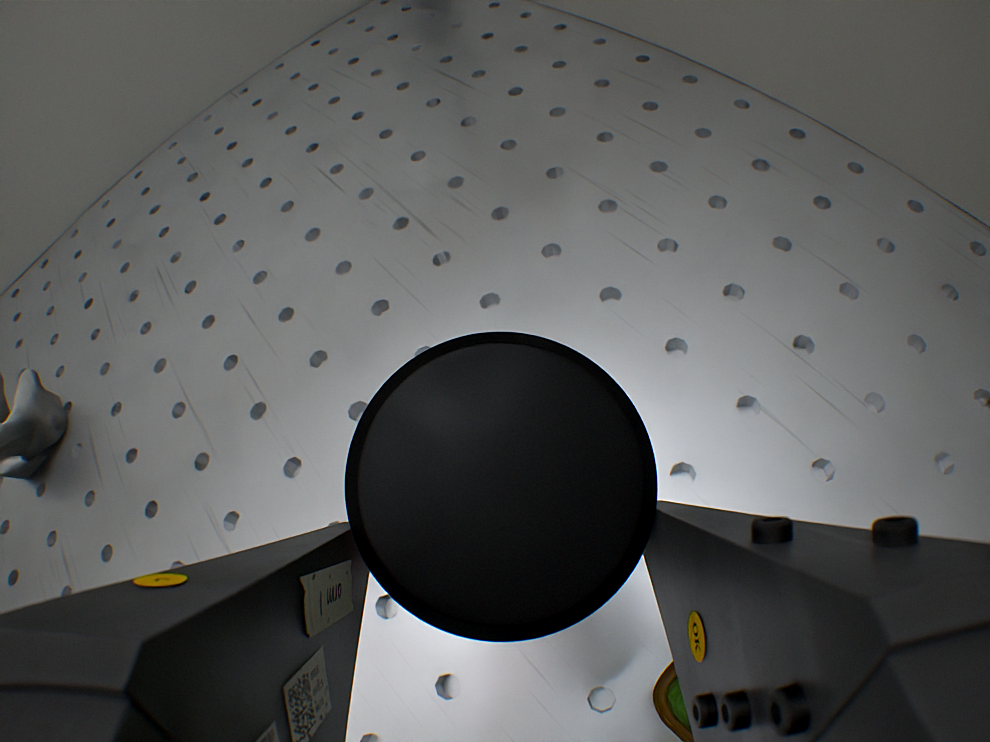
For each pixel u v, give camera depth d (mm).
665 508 115
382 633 262
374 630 264
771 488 257
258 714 61
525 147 402
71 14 400
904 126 302
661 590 114
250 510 309
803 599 54
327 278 380
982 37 231
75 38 413
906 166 321
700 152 367
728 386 286
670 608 107
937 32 245
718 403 283
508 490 112
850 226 316
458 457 114
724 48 383
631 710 224
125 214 497
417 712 241
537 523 111
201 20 485
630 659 235
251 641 64
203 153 509
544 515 111
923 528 228
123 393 376
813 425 266
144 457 344
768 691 61
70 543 324
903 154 317
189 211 464
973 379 254
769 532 70
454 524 110
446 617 105
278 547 95
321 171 441
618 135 390
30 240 497
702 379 291
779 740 56
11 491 361
